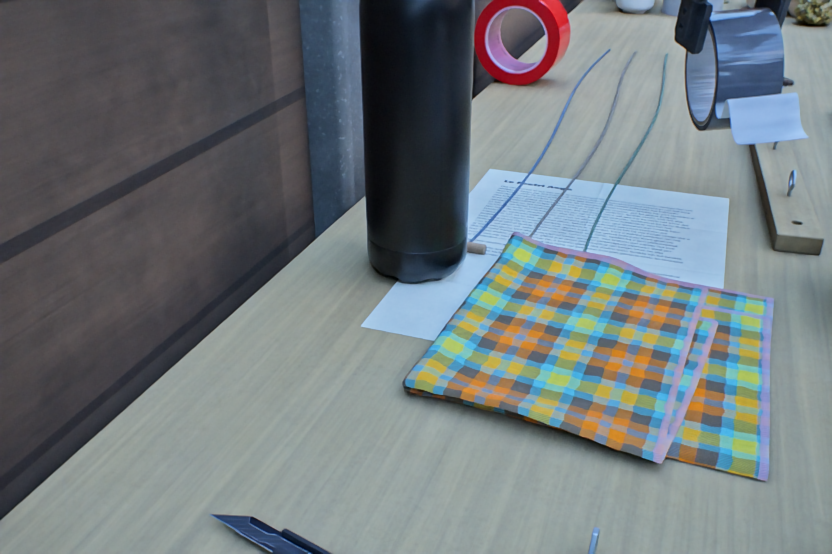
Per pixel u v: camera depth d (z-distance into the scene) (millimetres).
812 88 989
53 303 406
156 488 369
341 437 401
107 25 410
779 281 546
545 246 566
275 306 516
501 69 1002
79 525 349
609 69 1076
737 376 443
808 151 782
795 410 420
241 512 355
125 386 472
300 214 649
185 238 505
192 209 507
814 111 902
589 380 436
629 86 999
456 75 475
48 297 402
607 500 362
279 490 368
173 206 487
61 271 408
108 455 389
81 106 402
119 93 426
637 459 386
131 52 430
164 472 378
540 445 395
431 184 500
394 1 450
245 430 406
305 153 640
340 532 345
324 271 559
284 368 454
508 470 379
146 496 364
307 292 533
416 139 485
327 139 636
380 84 476
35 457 412
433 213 510
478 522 350
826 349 471
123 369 468
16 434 397
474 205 662
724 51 594
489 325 485
